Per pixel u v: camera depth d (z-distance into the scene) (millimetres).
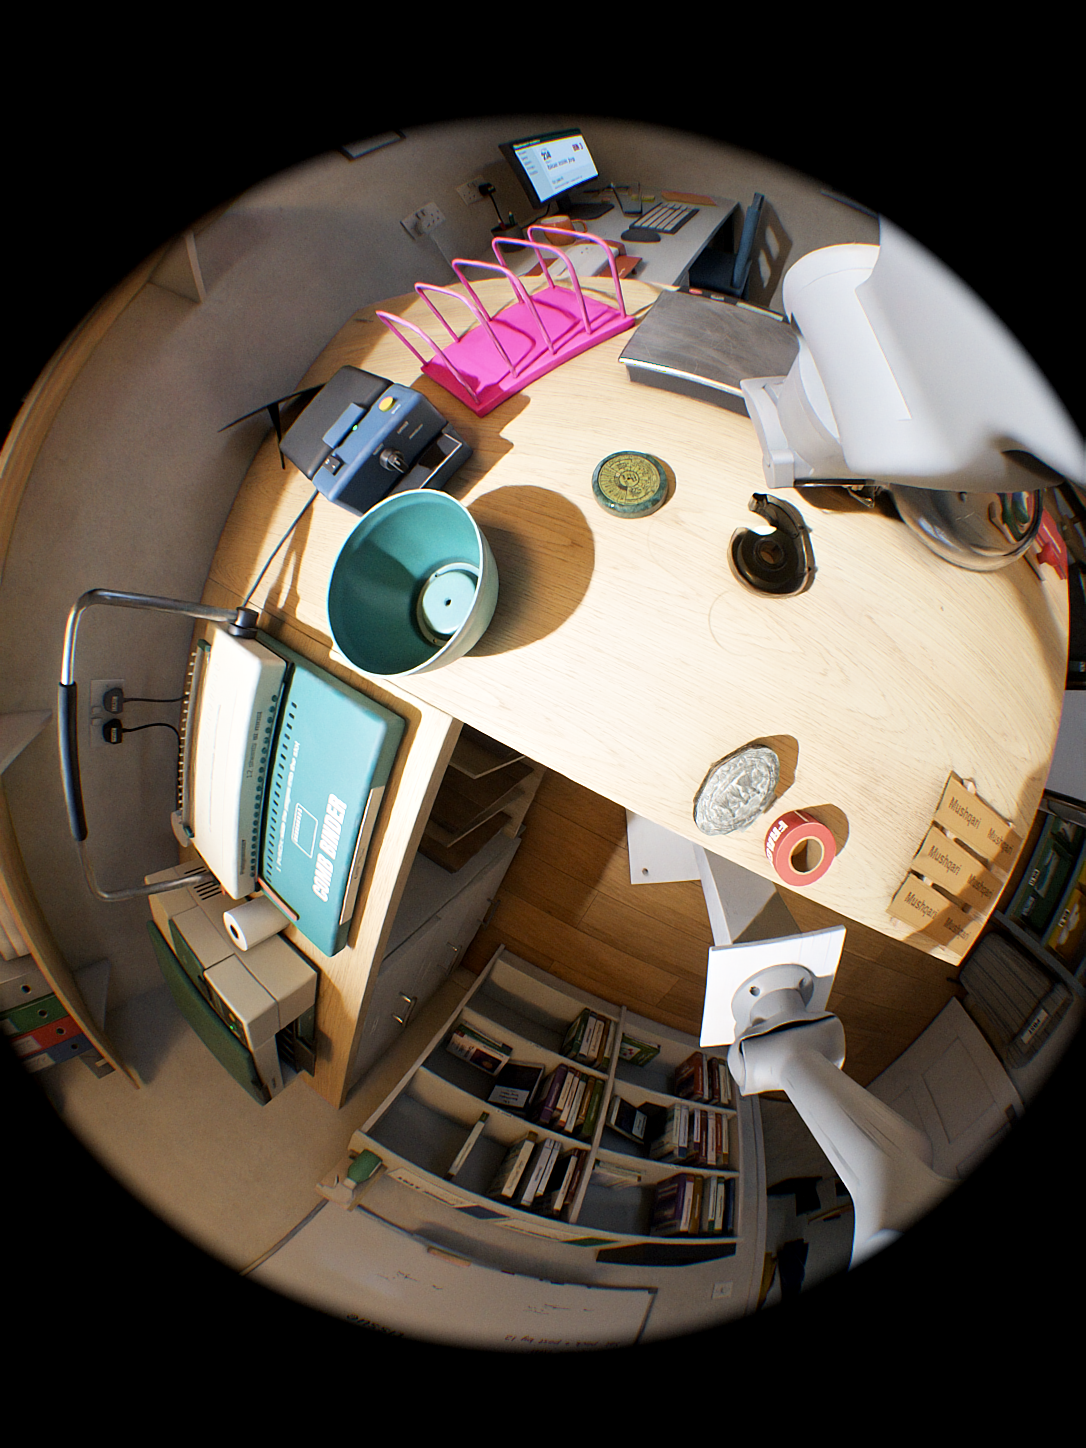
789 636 292
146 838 573
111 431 169
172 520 406
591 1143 657
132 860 531
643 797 343
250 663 352
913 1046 819
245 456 474
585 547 338
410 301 371
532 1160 597
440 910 763
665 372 254
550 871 1337
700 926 1194
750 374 225
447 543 345
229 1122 380
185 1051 487
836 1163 55
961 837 223
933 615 236
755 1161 685
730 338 221
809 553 277
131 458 246
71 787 204
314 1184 348
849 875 285
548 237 379
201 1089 414
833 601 275
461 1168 593
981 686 218
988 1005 449
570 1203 444
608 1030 1162
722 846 324
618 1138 827
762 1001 307
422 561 361
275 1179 293
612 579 334
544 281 305
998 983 462
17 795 186
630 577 329
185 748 406
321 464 282
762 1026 268
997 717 210
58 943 245
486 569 265
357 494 295
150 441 262
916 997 877
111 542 298
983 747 221
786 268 433
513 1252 314
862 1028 972
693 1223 343
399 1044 996
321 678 394
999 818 200
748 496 288
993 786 215
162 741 577
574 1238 340
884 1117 59
